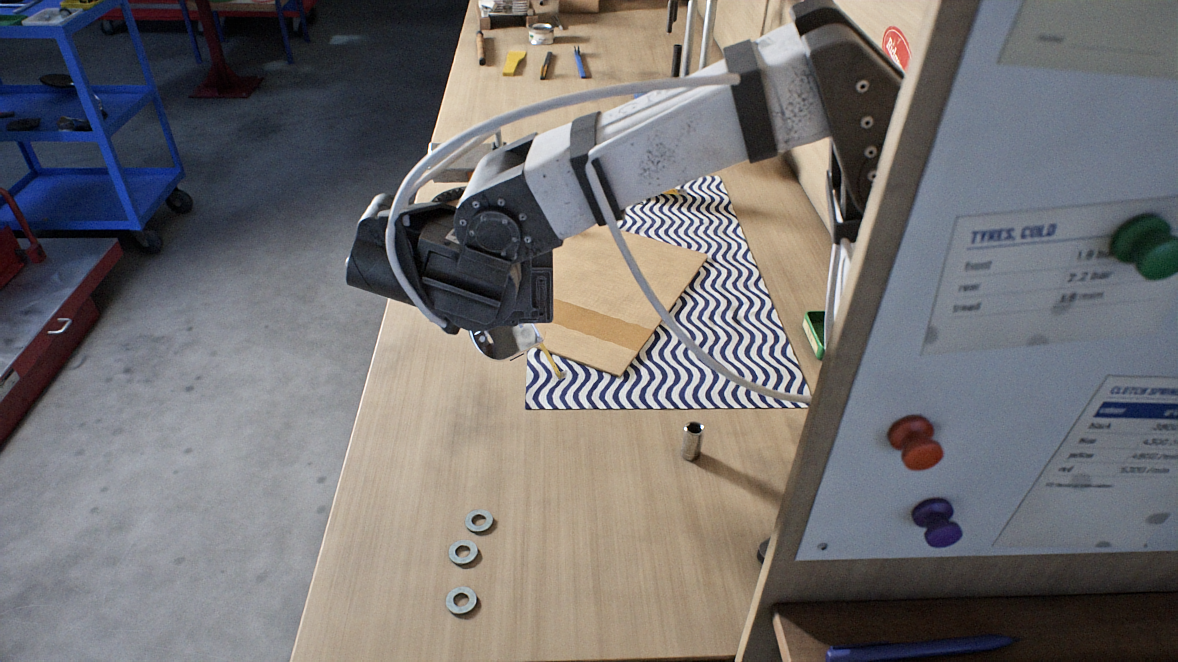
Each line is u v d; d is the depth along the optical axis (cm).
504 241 49.1
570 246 106.8
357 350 229.7
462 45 178.0
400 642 59.9
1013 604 52.5
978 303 36.2
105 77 406.4
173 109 373.7
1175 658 49.6
